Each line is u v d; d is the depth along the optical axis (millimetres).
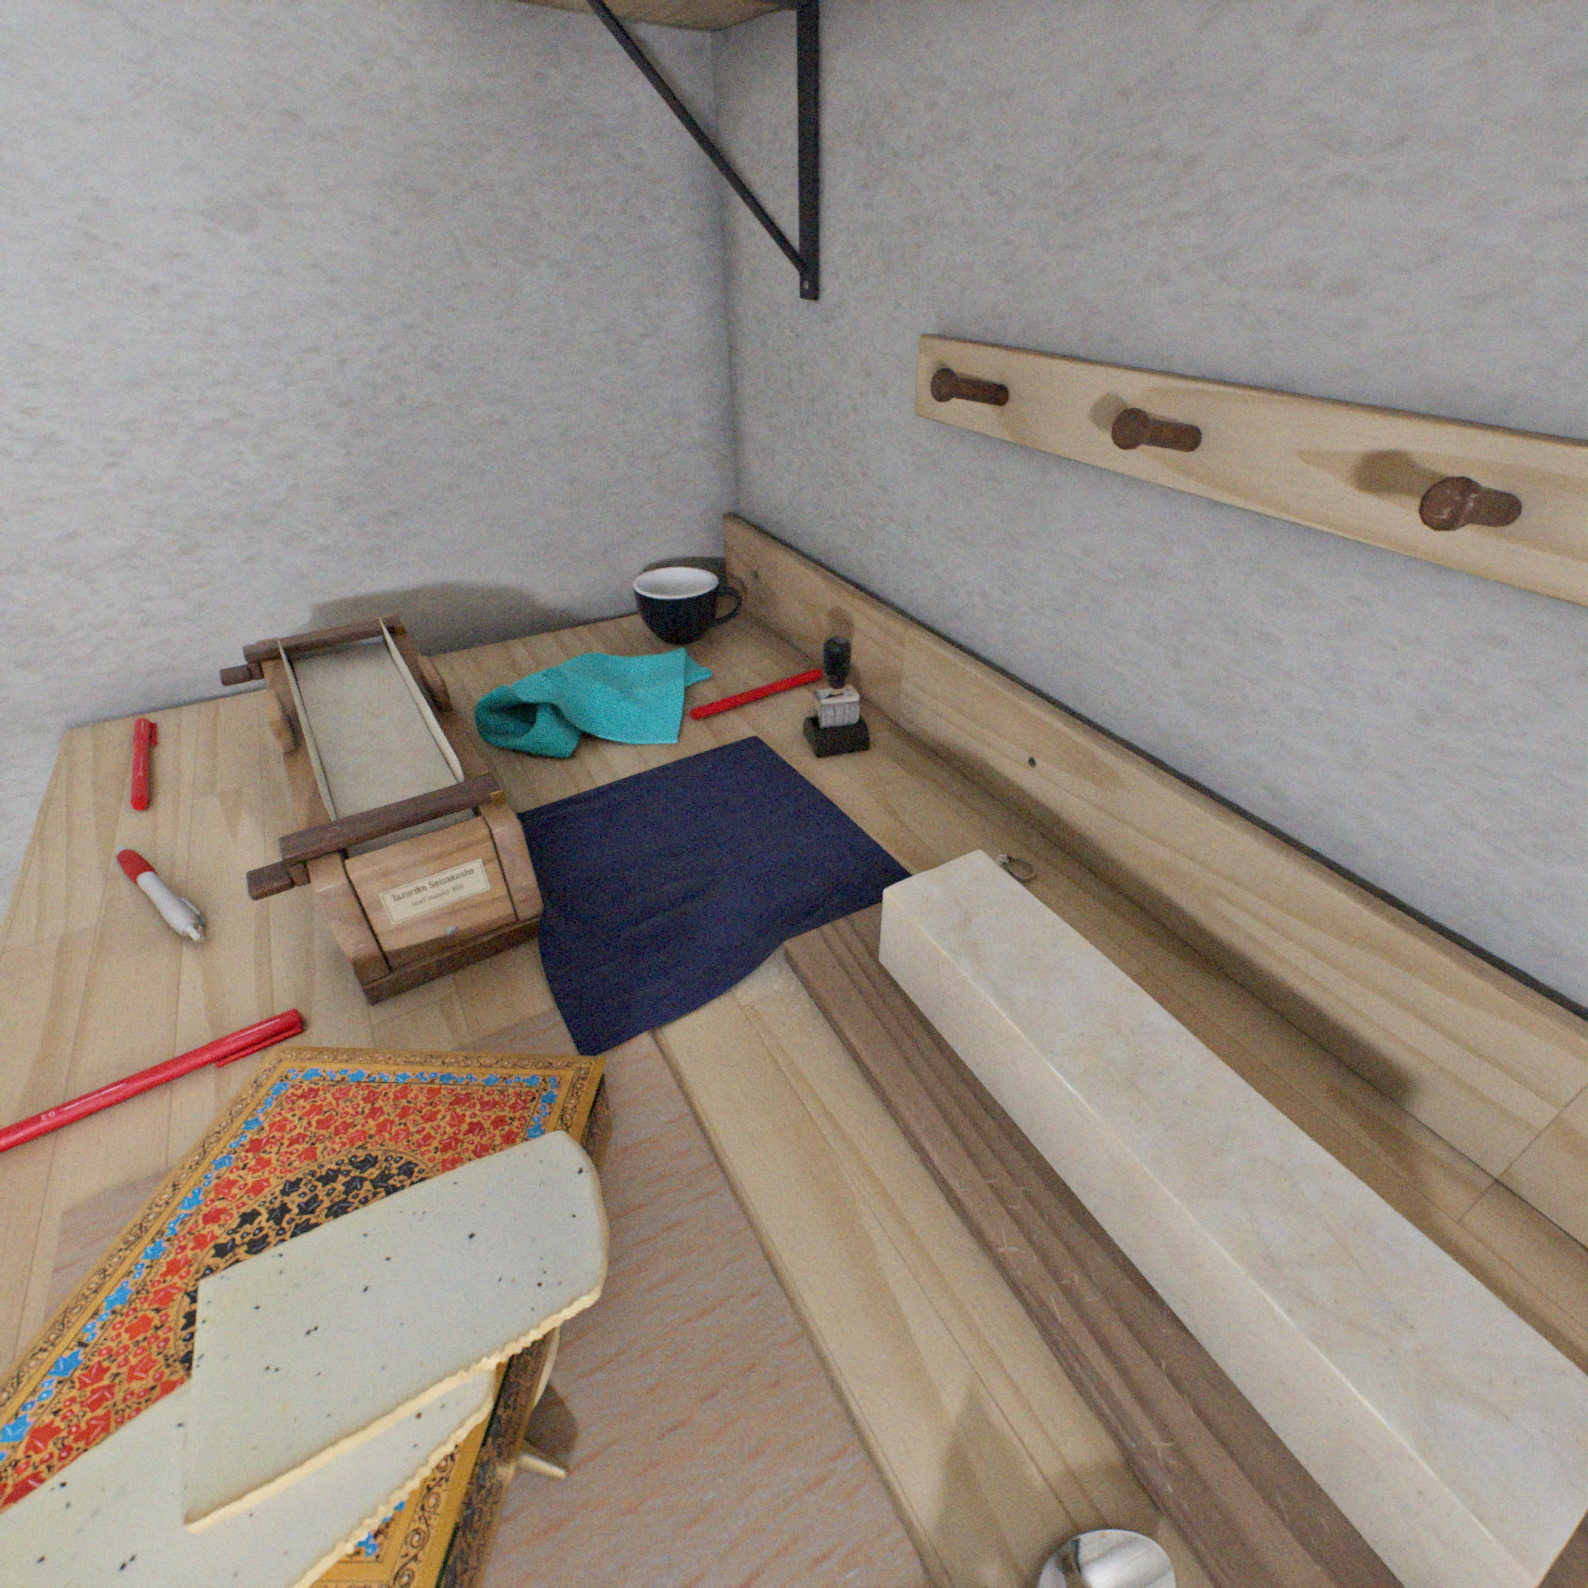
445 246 635
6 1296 304
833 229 598
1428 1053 365
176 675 681
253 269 582
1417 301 308
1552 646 305
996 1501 261
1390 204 307
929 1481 265
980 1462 270
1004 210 460
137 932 461
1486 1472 215
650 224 703
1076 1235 317
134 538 621
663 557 866
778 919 479
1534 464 281
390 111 580
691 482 841
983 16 434
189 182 544
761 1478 263
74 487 589
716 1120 371
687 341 769
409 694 559
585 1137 319
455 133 605
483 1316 233
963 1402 284
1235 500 378
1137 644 472
